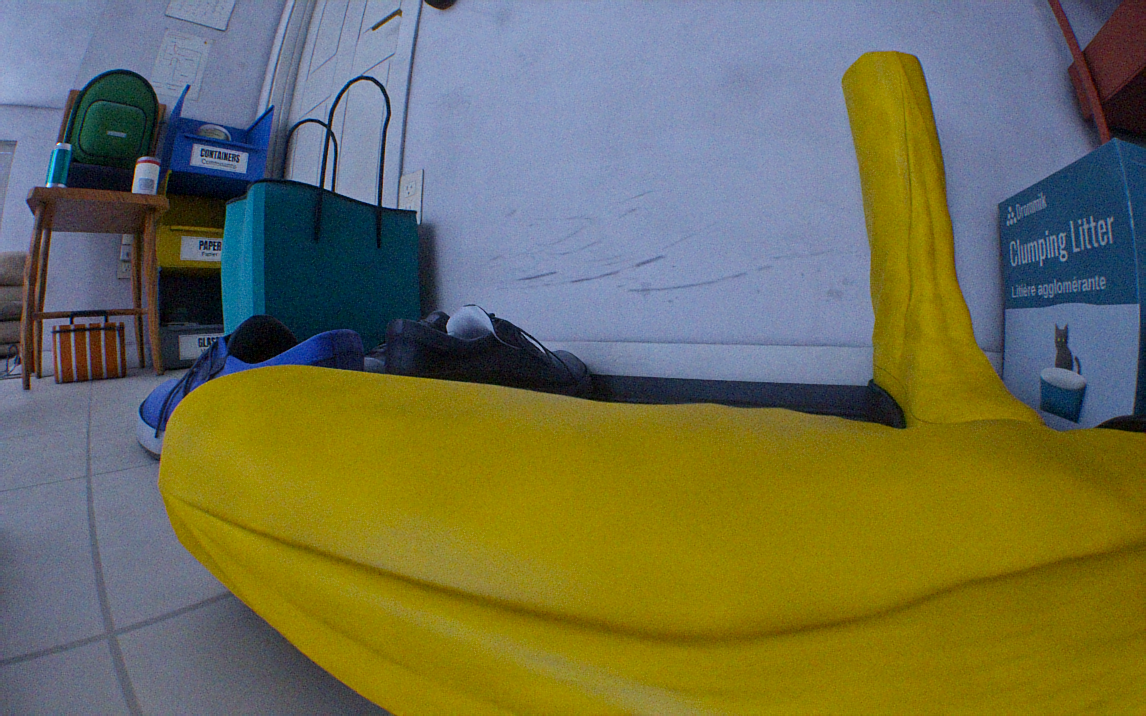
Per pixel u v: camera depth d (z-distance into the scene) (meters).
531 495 0.064
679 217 0.548
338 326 0.571
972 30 0.301
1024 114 0.288
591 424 0.082
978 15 0.288
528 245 0.665
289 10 1.153
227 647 0.091
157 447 0.241
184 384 0.246
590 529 0.058
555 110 0.625
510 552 0.058
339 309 0.571
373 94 0.984
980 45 0.301
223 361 0.232
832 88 0.427
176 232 0.887
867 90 0.294
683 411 0.092
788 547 0.050
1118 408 0.135
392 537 0.063
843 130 0.430
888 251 0.314
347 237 0.583
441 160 0.748
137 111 0.662
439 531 0.062
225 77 1.092
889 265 0.312
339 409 0.094
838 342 0.461
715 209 0.524
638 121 0.563
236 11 1.032
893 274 0.308
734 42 0.481
